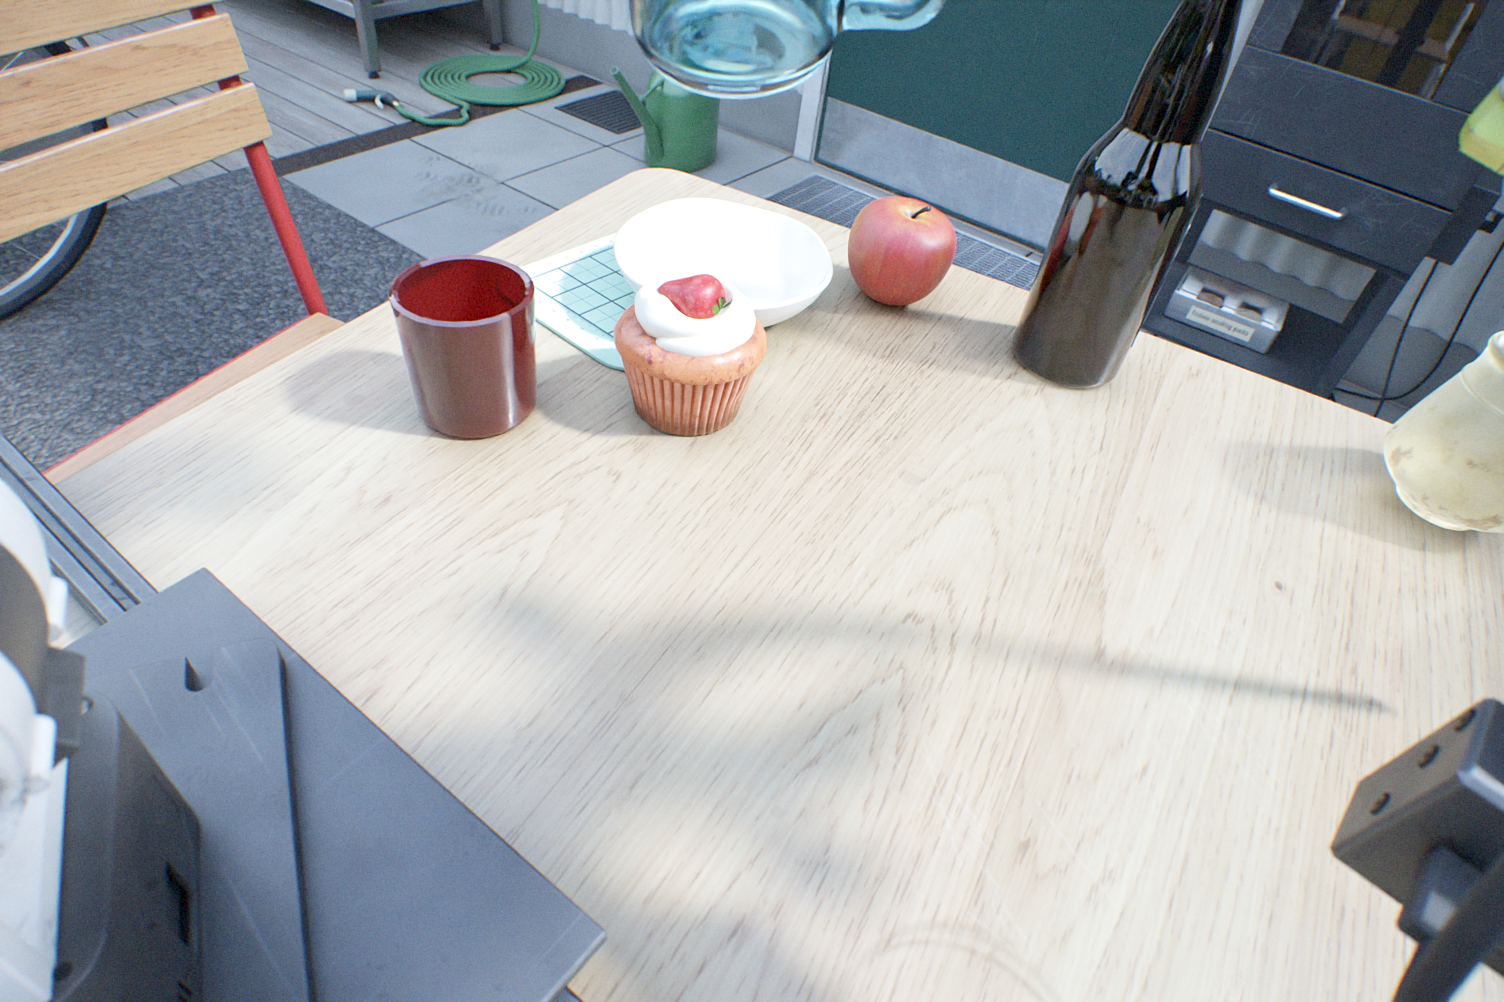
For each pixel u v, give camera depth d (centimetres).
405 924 23.4
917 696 33.9
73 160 71.5
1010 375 51.1
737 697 33.0
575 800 29.3
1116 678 35.5
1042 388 50.5
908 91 229.5
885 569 38.6
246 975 21.2
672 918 26.8
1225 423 50.0
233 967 21.3
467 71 282.3
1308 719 34.9
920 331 53.7
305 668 28.9
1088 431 47.9
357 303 180.4
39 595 15.1
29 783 13.7
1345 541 43.4
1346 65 163.3
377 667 32.3
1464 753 14.6
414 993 22.2
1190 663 36.5
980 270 219.3
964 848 29.5
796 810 29.9
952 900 28.1
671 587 36.6
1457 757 14.8
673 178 66.3
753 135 267.8
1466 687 37.0
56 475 75.6
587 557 37.4
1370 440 50.4
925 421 46.9
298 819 25.2
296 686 28.4
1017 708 33.9
